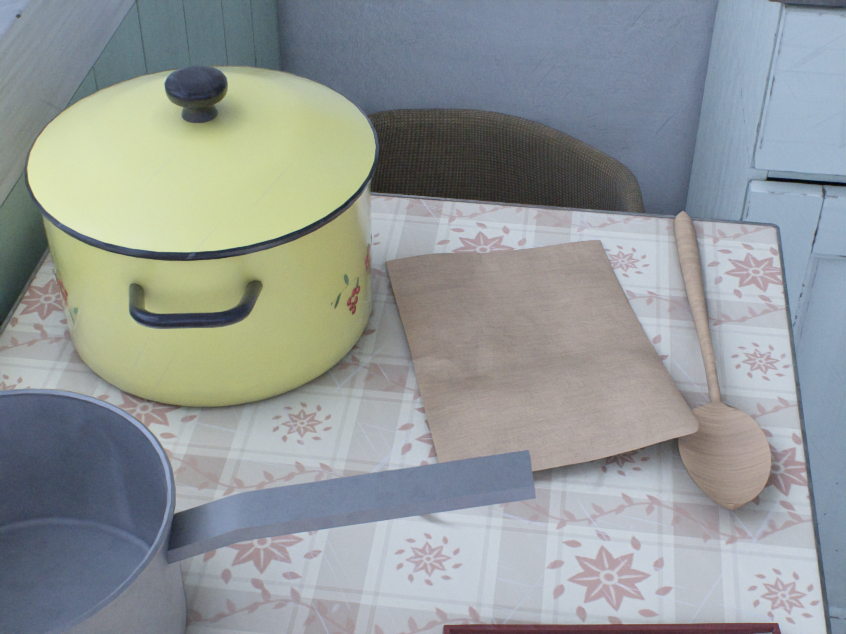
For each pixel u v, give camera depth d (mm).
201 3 1277
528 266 879
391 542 698
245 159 728
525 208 934
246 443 753
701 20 1539
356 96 1661
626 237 908
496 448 735
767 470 721
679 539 701
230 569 683
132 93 783
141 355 751
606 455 732
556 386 772
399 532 703
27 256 911
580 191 1592
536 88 1622
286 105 772
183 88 731
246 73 810
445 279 865
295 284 735
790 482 733
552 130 1564
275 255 715
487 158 1625
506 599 670
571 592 673
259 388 768
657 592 674
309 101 786
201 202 708
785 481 733
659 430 736
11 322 834
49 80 920
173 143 734
